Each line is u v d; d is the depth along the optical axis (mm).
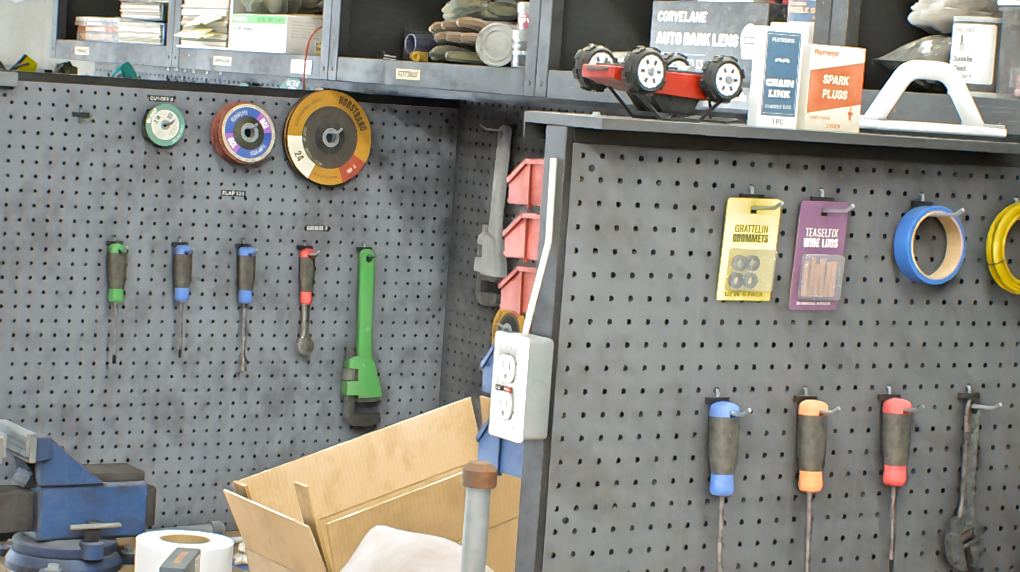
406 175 4399
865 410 2682
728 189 2538
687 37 3403
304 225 4295
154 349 4161
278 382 4303
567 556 2478
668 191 2494
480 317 4368
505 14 3991
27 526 3818
